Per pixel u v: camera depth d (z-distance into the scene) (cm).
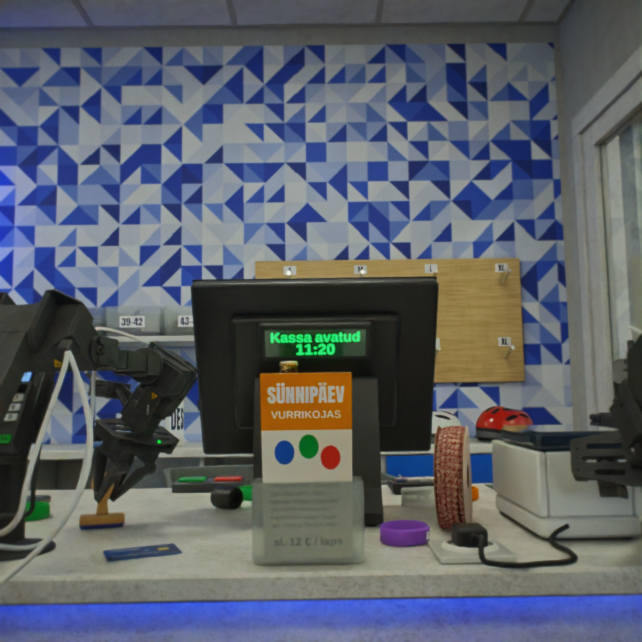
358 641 73.7
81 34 279.4
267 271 267.5
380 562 73.4
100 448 92.2
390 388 103.7
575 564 71.4
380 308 101.8
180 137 274.8
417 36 280.1
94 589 69.3
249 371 102.5
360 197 272.7
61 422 262.9
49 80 277.0
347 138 275.1
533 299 268.8
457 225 271.7
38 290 268.1
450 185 273.4
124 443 91.4
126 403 95.3
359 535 87.3
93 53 278.2
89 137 274.6
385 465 230.5
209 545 82.8
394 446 109.5
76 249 269.9
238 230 271.0
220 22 276.3
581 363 262.3
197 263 269.6
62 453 228.3
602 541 81.9
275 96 276.8
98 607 74.0
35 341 58.4
